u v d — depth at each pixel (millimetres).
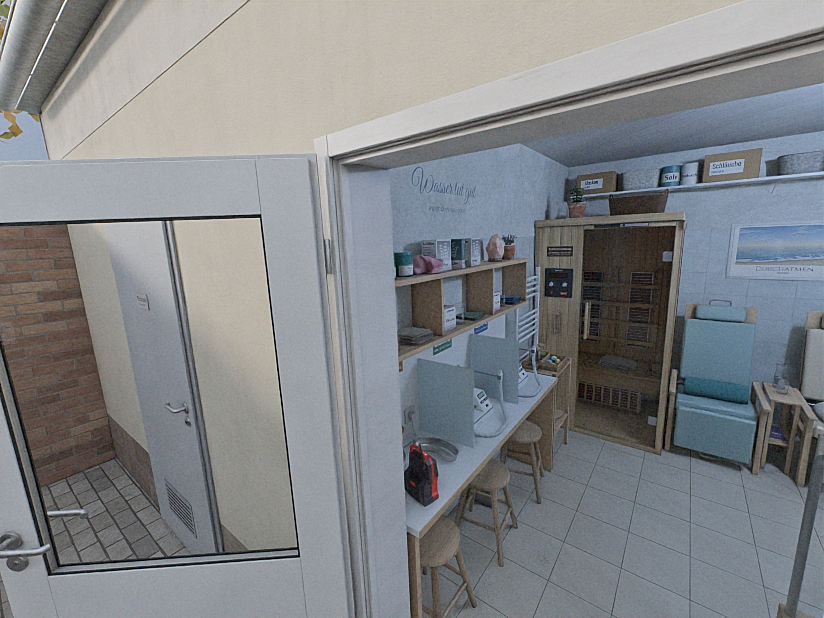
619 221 2807
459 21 631
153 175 832
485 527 2041
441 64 665
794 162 2759
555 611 1749
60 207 834
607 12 501
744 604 1749
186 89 1272
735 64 442
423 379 1910
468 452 1760
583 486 2606
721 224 3232
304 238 875
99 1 1547
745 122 2478
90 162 844
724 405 2804
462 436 1816
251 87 1036
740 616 1696
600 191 3557
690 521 2260
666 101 572
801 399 2659
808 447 2475
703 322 3181
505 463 2903
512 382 2234
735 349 3046
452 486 1523
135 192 836
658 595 1807
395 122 734
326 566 1050
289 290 896
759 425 2617
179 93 1309
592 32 515
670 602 1771
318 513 1016
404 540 1265
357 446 1034
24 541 987
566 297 3161
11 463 943
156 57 1357
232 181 843
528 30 566
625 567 1965
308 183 852
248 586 1049
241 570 1038
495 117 621
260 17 958
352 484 1041
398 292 1774
